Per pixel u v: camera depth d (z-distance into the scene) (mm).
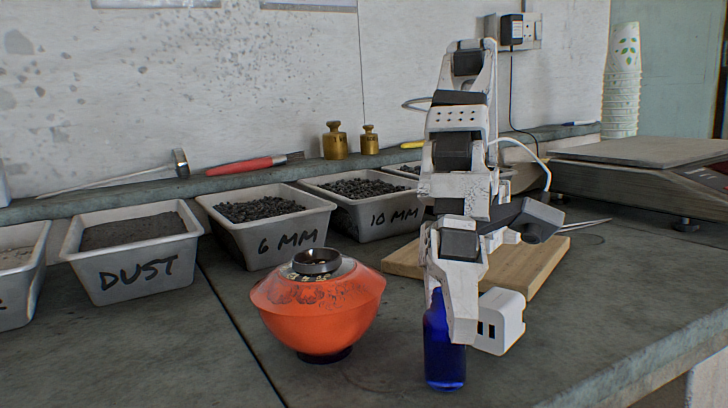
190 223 632
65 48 754
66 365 431
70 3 746
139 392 384
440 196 388
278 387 379
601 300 487
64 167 782
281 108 944
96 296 542
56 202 697
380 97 1050
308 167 880
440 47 1105
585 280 536
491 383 365
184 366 417
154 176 851
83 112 781
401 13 1039
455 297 329
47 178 773
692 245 619
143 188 764
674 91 2124
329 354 404
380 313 490
